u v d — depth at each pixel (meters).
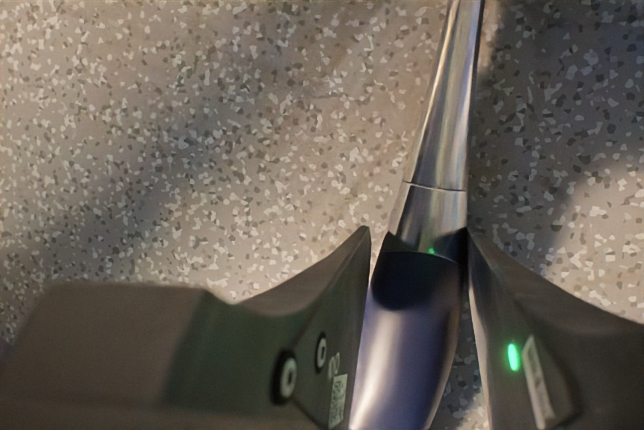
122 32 0.175
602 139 0.143
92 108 0.183
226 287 0.182
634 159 0.142
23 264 0.203
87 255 0.195
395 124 0.157
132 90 0.178
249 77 0.167
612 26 0.138
